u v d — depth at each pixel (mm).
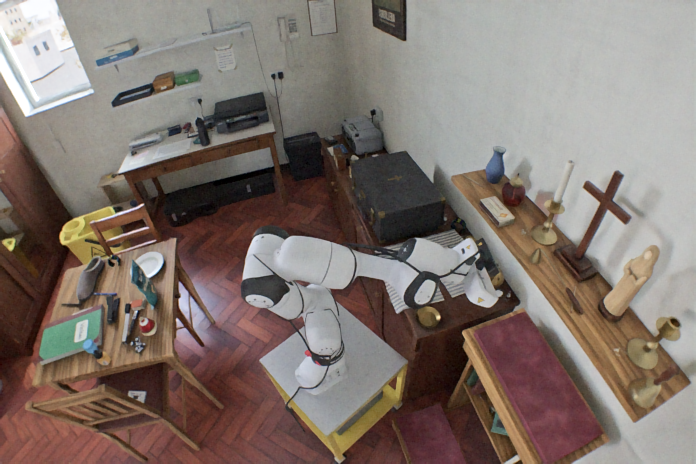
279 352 1395
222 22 2404
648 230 653
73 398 993
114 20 2124
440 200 1458
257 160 3344
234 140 2515
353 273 830
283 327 2185
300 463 1569
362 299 2303
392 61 1902
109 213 2636
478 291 867
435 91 1522
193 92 2714
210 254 2712
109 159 2845
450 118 1464
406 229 1516
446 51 1318
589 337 700
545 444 800
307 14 2545
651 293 670
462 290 1318
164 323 1371
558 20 732
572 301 763
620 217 666
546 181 978
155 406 1372
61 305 1464
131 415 1251
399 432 1547
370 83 2406
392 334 1689
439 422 1524
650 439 697
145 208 1788
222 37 2484
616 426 820
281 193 2979
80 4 1961
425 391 1664
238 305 2332
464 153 1434
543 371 958
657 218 623
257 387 1892
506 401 932
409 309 1282
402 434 1501
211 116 2806
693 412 573
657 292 653
